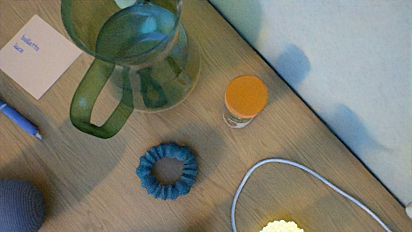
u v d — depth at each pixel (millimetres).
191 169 367
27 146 391
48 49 409
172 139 391
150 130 393
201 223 376
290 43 330
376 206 377
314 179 382
